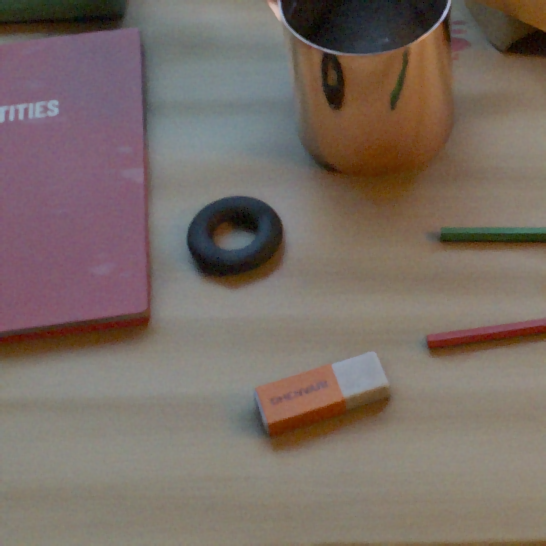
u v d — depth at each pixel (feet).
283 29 2.576
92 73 2.856
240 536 2.244
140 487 2.305
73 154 2.719
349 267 2.576
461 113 2.810
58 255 2.564
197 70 2.909
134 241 2.579
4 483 2.317
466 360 2.441
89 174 2.685
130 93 2.818
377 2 2.793
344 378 2.380
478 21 2.965
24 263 2.554
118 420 2.386
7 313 2.485
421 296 2.530
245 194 2.694
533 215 2.640
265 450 2.341
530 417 2.366
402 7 2.788
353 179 2.709
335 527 2.249
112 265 2.545
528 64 2.891
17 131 2.761
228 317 2.514
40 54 2.896
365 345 2.467
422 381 2.417
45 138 2.747
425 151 2.712
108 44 2.908
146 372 2.445
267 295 2.542
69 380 2.440
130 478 2.316
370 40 2.865
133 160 2.704
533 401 2.385
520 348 2.453
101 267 2.543
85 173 2.687
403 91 2.571
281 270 2.576
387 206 2.664
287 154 2.755
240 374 2.437
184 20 3.005
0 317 2.480
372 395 2.374
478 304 2.515
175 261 2.597
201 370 2.445
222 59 2.927
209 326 2.503
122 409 2.400
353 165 2.694
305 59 2.548
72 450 2.352
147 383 2.431
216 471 2.319
